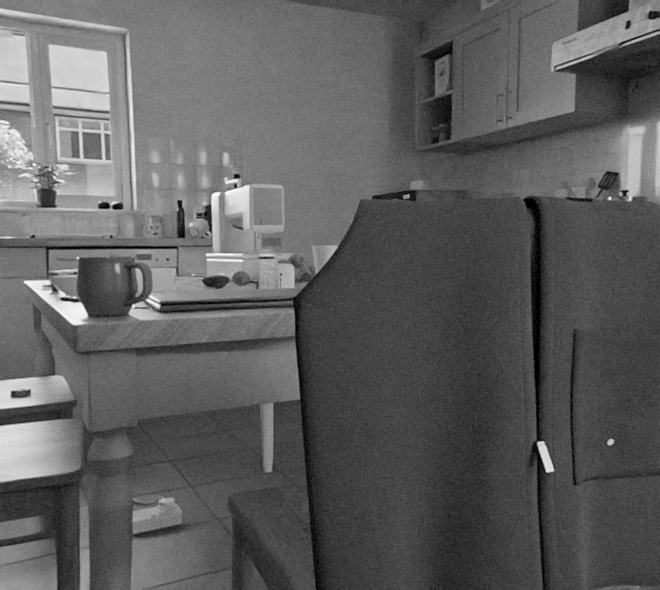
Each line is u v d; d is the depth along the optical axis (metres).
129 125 4.111
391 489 0.667
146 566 1.879
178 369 1.037
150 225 3.795
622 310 0.771
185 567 1.864
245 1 4.264
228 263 2.101
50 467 1.276
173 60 4.091
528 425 0.708
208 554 1.936
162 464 2.735
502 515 0.699
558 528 0.722
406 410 0.677
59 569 1.255
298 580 0.826
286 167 4.422
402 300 0.667
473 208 0.695
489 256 0.691
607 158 3.393
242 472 2.615
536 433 0.721
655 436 0.765
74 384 3.380
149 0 4.023
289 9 4.389
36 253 3.299
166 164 4.089
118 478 0.998
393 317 0.662
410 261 0.667
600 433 0.753
